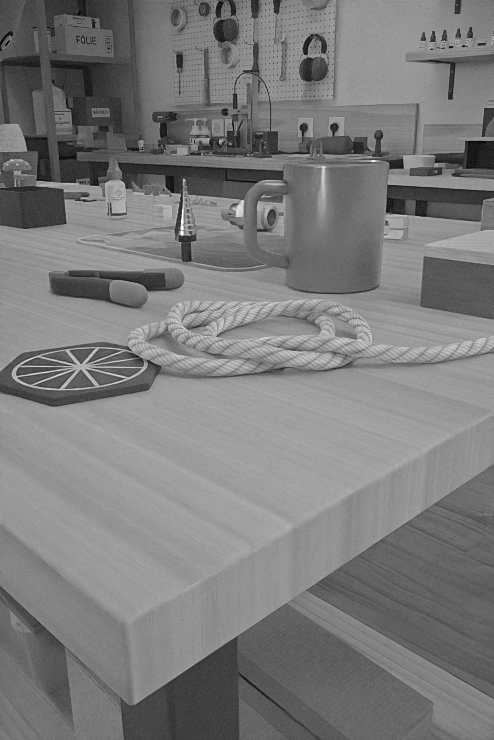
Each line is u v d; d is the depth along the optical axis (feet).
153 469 0.886
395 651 3.740
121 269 2.123
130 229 2.942
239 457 0.916
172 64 12.568
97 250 2.452
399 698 2.751
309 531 0.784
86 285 1.748
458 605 5.212
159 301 1.733
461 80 8.881
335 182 1.688
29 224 2.991
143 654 0.641
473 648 4.784
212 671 0.986
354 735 2.586
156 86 13.011
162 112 12.398
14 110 13.364
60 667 3.651
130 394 1.134
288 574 0.774
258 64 11.061
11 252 2.428
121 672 0.641
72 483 0.853
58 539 0.738
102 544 0.728
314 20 10.131
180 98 12.514
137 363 1.239
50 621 0.733
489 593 5.342
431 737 3.215
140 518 0.776
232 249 2.390
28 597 0.762
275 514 0.781
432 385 1.161
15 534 0.751
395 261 2.208
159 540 0.734
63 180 12.769
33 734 3.250
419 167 7.717
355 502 0.838
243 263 2.147
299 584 0.794
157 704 0.963
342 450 0.933
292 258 1.815
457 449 0.998
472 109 8.868
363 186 1.702
